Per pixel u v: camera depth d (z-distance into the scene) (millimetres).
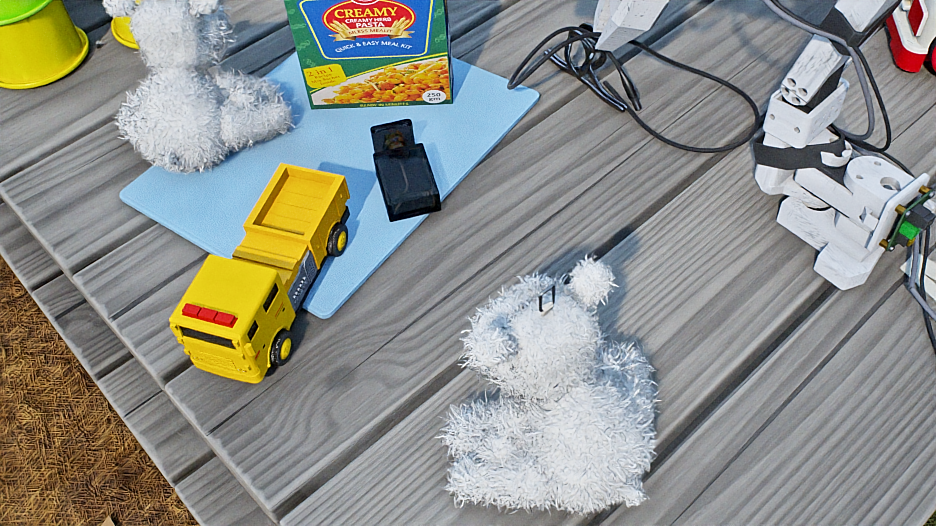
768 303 659
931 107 781
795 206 686
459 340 655
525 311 514
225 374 627
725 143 772
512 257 702
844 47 554
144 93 747
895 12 816
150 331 676
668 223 714
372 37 754
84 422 1257
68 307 887
